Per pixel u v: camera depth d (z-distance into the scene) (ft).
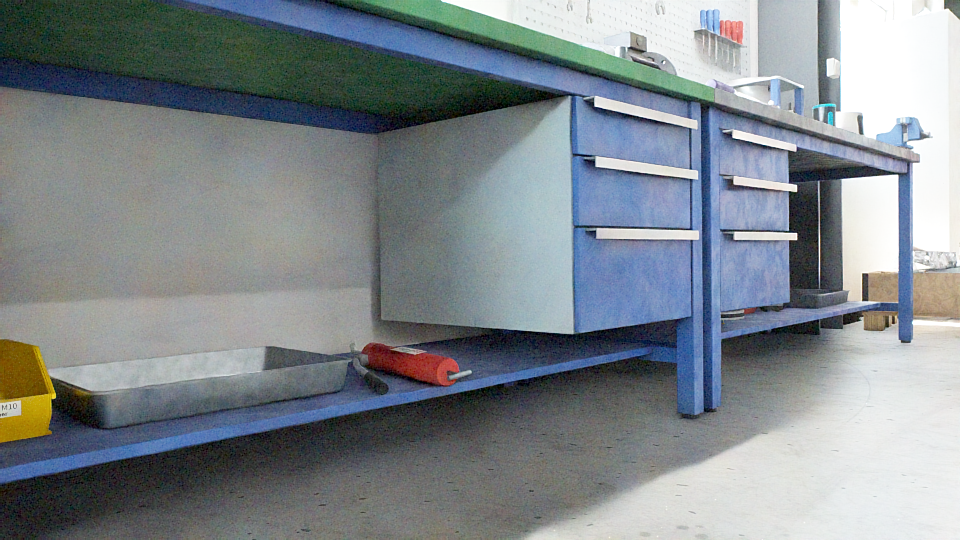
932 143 14.317
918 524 3.787
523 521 3.946
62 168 4.982
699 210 6.285
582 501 4.248
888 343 11.007
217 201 5.775
